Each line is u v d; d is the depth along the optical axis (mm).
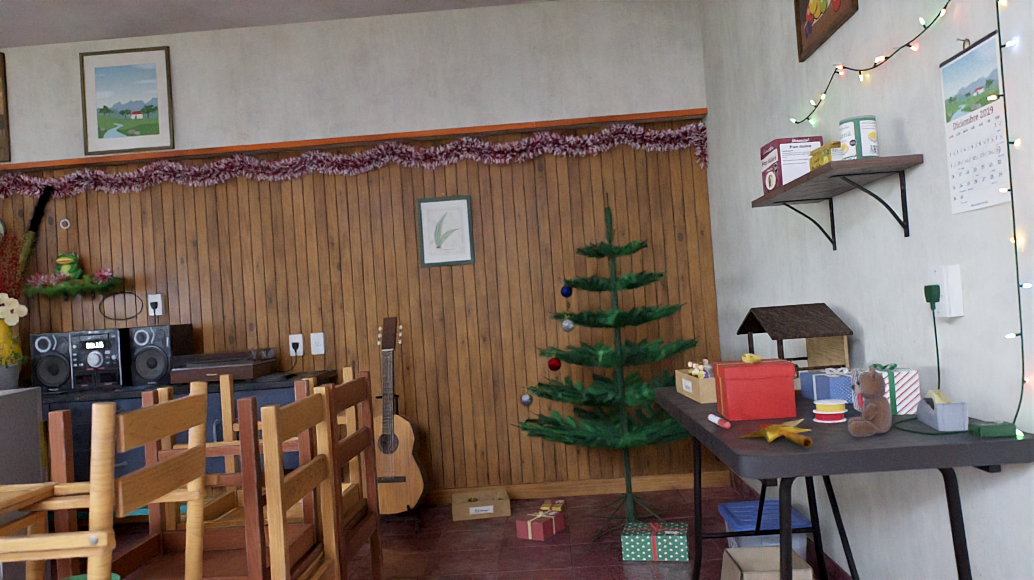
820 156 2107
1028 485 1515
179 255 4308
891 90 1973
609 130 4226
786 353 3015
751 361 1930
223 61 4198
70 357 3914
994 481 1633
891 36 1952
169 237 4312
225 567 1864
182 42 4210
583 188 4226
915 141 1867
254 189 4298
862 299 2249
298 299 4276
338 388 2167
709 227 4194
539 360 4214
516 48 4136
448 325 4238
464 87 4142
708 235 4193
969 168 1633
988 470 1488
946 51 1699
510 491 4192
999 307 1569
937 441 1459
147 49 4195
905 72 1892
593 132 4230
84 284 4119
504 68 4136
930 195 1814
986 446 1428
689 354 4182
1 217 4354
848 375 2018
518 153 4174
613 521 3653
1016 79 1461
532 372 4214
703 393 2192
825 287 2541
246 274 4289
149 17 3975
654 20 4109
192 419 1428
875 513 2267
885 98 2010
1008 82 1486
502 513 3880
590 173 4228
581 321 3416
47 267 4338
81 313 4323
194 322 4295
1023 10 1426
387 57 4163
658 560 3060
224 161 4225
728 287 3899
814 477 2788
